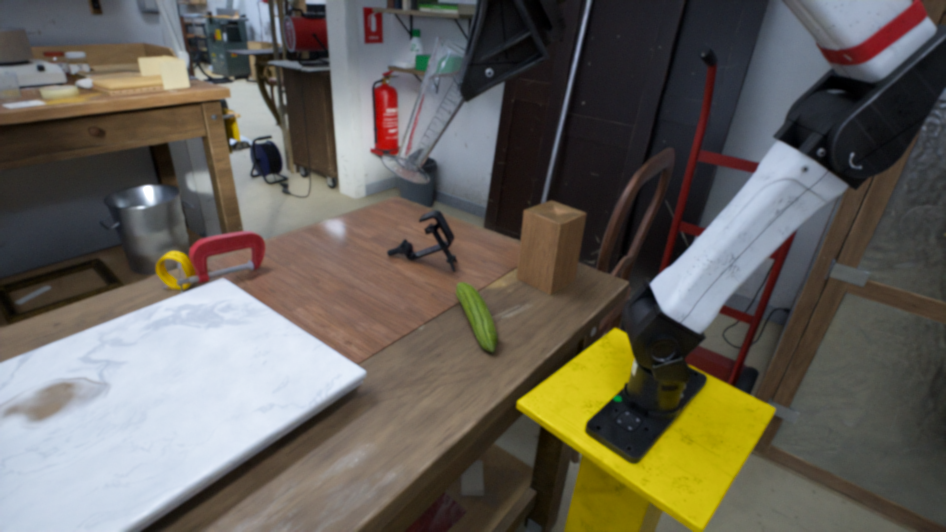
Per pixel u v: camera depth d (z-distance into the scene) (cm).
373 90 299.1
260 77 350.6
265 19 744.1
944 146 101.3
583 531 69.8
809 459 143.0
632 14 201.5
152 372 58.9
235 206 192.5
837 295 123.5
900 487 129.7
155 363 60.3
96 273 193.3
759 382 184.8
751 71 194.9
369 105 312.6
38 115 133.5
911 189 107.3
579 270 97.2
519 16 38.5
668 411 57.4
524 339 76.1
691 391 62.0
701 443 55.7
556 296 87.9
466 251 101.2
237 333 66.6
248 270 89.5
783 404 141.9
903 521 131.7
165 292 82.0
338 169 329.8
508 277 93.1
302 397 56.8
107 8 192.1
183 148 233.5
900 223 110.7
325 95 306.4
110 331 65.3
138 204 201.0
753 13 177.8
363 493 50.9
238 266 86.9
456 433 58.8
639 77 205.8
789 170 43.4
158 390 56.3
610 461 52.9
